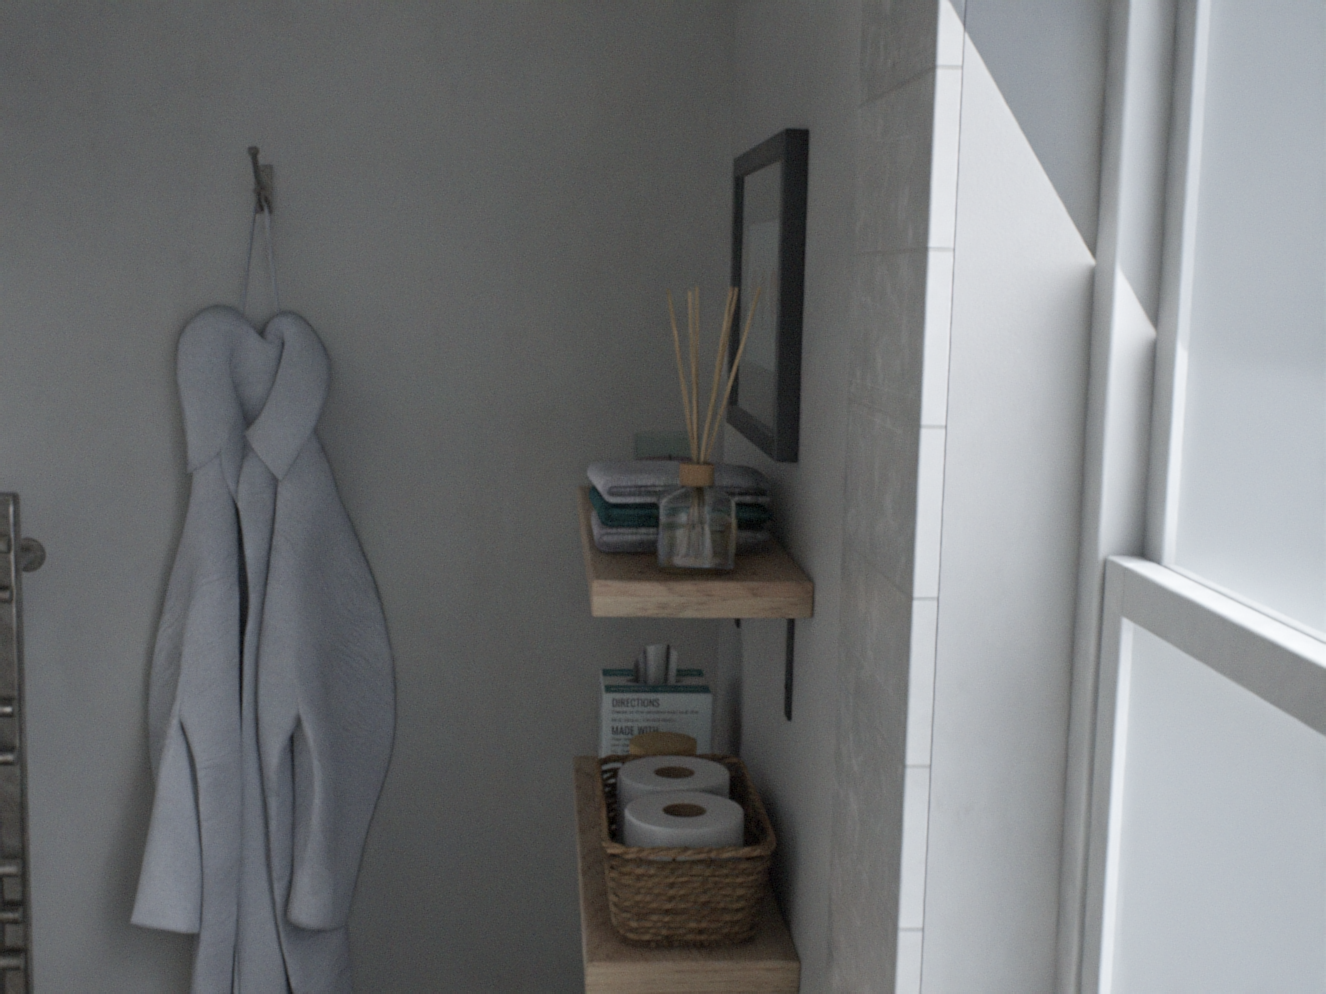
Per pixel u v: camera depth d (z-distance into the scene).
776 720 1.612
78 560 2.059
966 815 0.984
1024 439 0.956
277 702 1.982
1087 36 0.928
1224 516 0.840
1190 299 0.886
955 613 0.967
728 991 1.442
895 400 1.016
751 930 1.475
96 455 2.043
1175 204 0.892
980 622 0.969
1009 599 0.968
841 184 1.298
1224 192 0.845
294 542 1.983
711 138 2.052
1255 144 0.809
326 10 1.994
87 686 2.081
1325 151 0.736
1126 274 0.912
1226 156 0.843
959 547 0.961
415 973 2.166
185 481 2.056
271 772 1.981
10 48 1.971
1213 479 0.854
